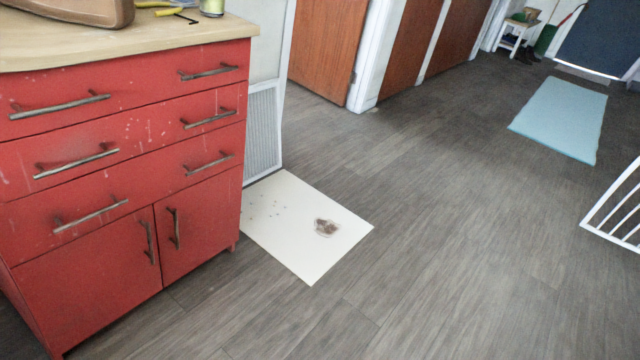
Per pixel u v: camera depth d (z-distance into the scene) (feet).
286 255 5.110
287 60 6.045
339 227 5.756
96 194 2.827
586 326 5.076
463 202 6.954
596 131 11.239
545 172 8.521
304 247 5.287
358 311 4.624
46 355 3.594
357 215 6.095
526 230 6.603
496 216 6.782
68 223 2.616
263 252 5.104
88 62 2.303
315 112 8.920
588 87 15.410
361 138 8.277
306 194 6.271
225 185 4.045
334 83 9.210
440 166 7.884
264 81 5.880
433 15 10.026
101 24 2.477
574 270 5.963
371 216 6.140
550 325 4.974
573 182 8.383
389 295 4.908
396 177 7.237
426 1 9.238
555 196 7.736
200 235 4.146
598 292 5.655
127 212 3.160
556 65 17.608
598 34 17.193
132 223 3.266
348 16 8.279
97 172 2.742
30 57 2.014
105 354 3.674
